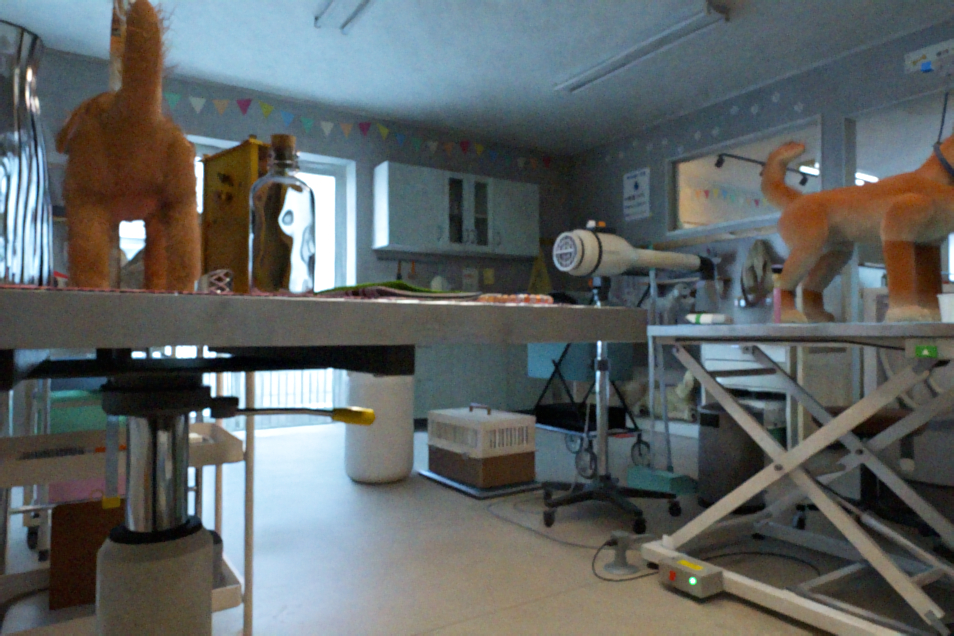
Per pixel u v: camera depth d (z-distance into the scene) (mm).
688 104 4802
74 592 1250
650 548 1899
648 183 5236
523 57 3978
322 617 1577
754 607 1634
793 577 1835
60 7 3386
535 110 4921
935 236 1518
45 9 3408
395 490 2843
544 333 420
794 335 1499
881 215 1558
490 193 5218
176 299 301
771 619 1567
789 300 1747
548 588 1752
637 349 5322
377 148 5015
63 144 923
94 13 3446
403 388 2976
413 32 3648
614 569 1870
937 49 3497
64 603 1243
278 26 3580
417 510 2522
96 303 284
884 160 6386
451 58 3991
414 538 2179
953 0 3329
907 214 1492
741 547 2089
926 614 1366
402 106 4832
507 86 4443
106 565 650
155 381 662
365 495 2757
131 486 673
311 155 4762
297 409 780
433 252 5189
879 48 3758
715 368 4115
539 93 4573
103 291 297
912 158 6318
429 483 2975
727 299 4599
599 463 2447
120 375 552
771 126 4326
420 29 3612
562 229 6024
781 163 1844
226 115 4410
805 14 3459
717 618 1571
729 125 4601
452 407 4801
